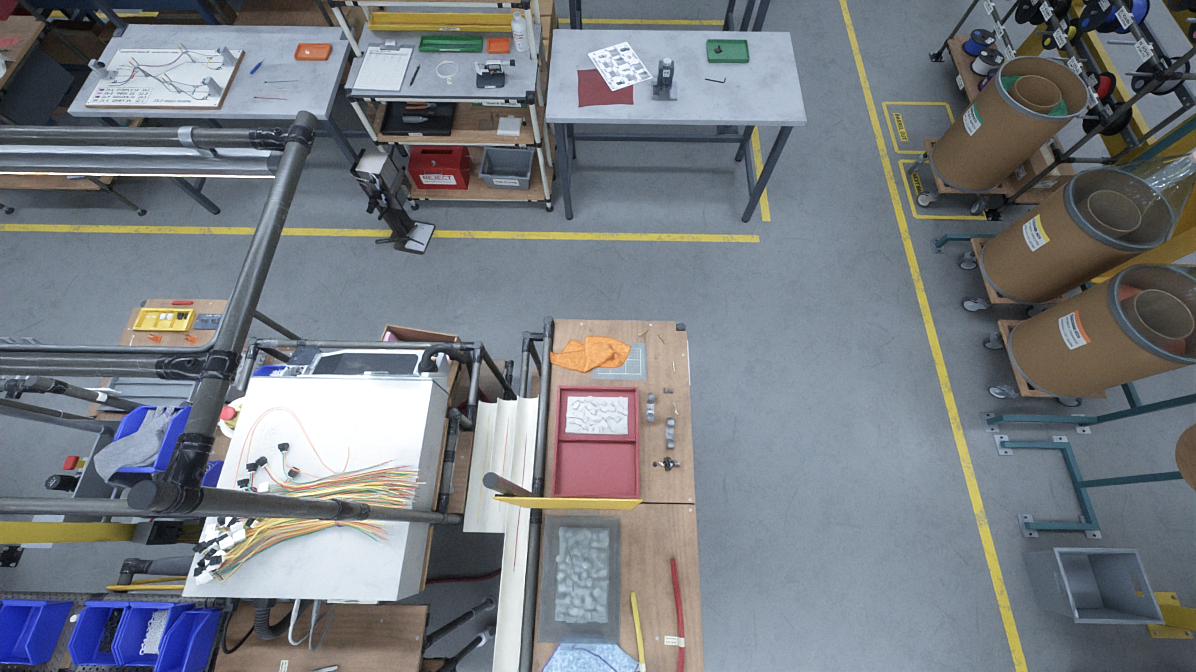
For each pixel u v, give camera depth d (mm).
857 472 2427
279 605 1392
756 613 2186
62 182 2807
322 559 1142
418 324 2746
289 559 1142
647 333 1672
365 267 2892
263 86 2309
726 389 2595
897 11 3796
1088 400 2571
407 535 1164
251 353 1690
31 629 1184
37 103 2537
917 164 3077
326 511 770
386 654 1345
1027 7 2857
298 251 2936
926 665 2108
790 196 3095
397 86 2263
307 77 2333
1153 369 1943
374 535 1145
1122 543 2298
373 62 2325
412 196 2932
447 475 1375
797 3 3834
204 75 2313
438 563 2266
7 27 2460
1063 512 2352
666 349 1649
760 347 2690
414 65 2322
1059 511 2354
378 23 2434
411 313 2773
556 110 2248
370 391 1303
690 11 3797
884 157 3220
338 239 2970
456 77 2291
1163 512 2352
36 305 2794
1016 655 2122
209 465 1506
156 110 2249
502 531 1482
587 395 1582
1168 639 2145
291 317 2763
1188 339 2021
